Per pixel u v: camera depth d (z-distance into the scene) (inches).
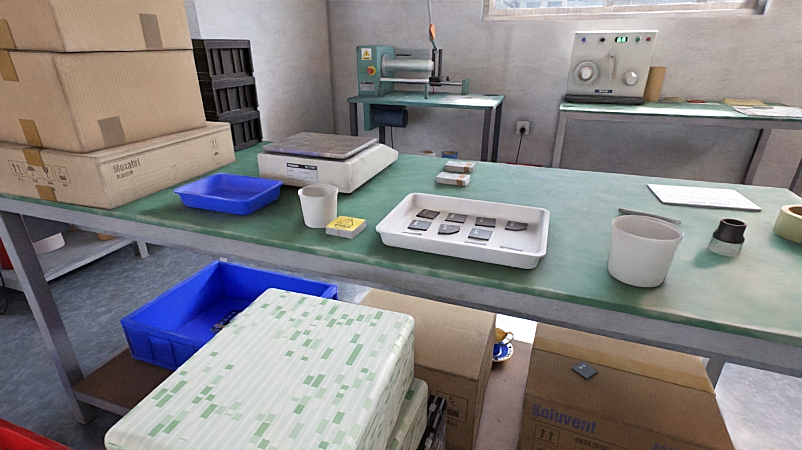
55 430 53.70
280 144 41.99
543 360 40.21
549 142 121.46
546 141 121.64
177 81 42.97
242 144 56.30
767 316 23.34
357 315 23.76
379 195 40.66
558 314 26.05
